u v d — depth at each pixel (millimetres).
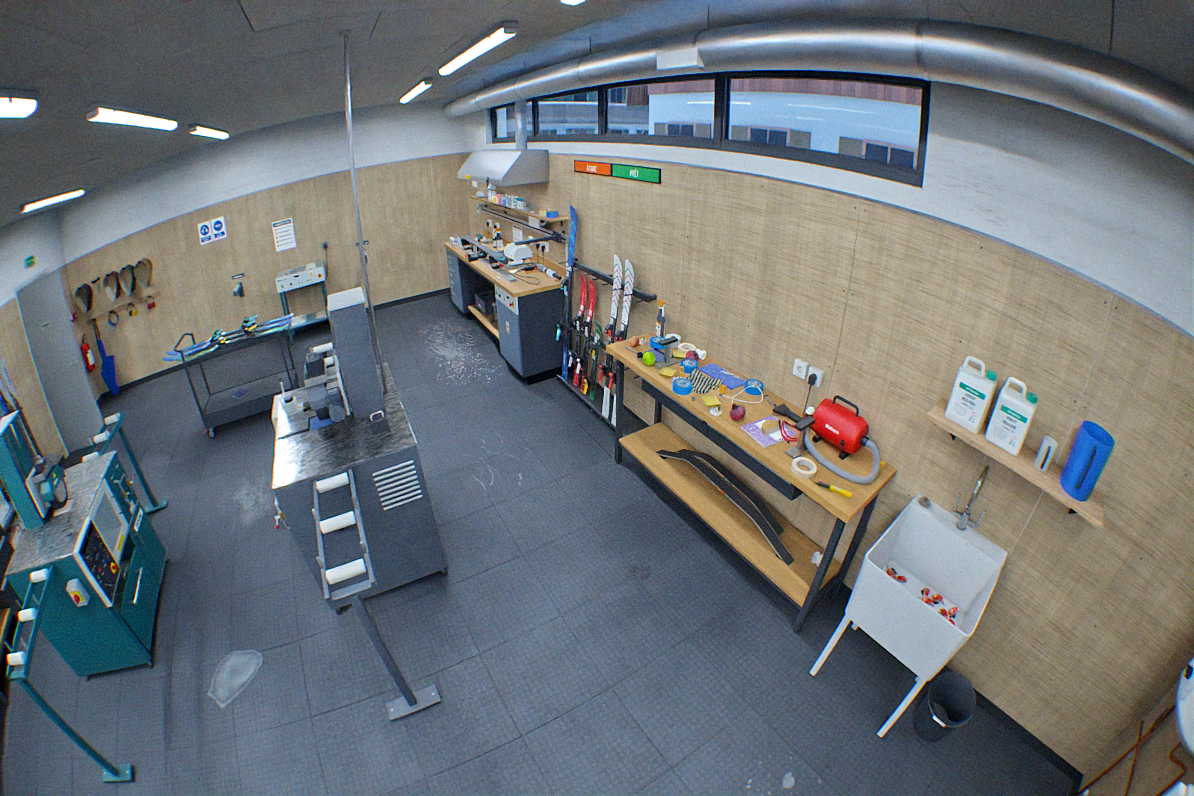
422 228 6461
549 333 4466
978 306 1458
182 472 3093
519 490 3260
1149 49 405
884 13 1355
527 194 4826
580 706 1912
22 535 1012
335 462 1995
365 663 1994
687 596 2476
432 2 1587
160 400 4151
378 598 2372
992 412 1477
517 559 2715
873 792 1356
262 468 3283
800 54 1426
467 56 2652
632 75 2311
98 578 1262
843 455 2029
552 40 2673
